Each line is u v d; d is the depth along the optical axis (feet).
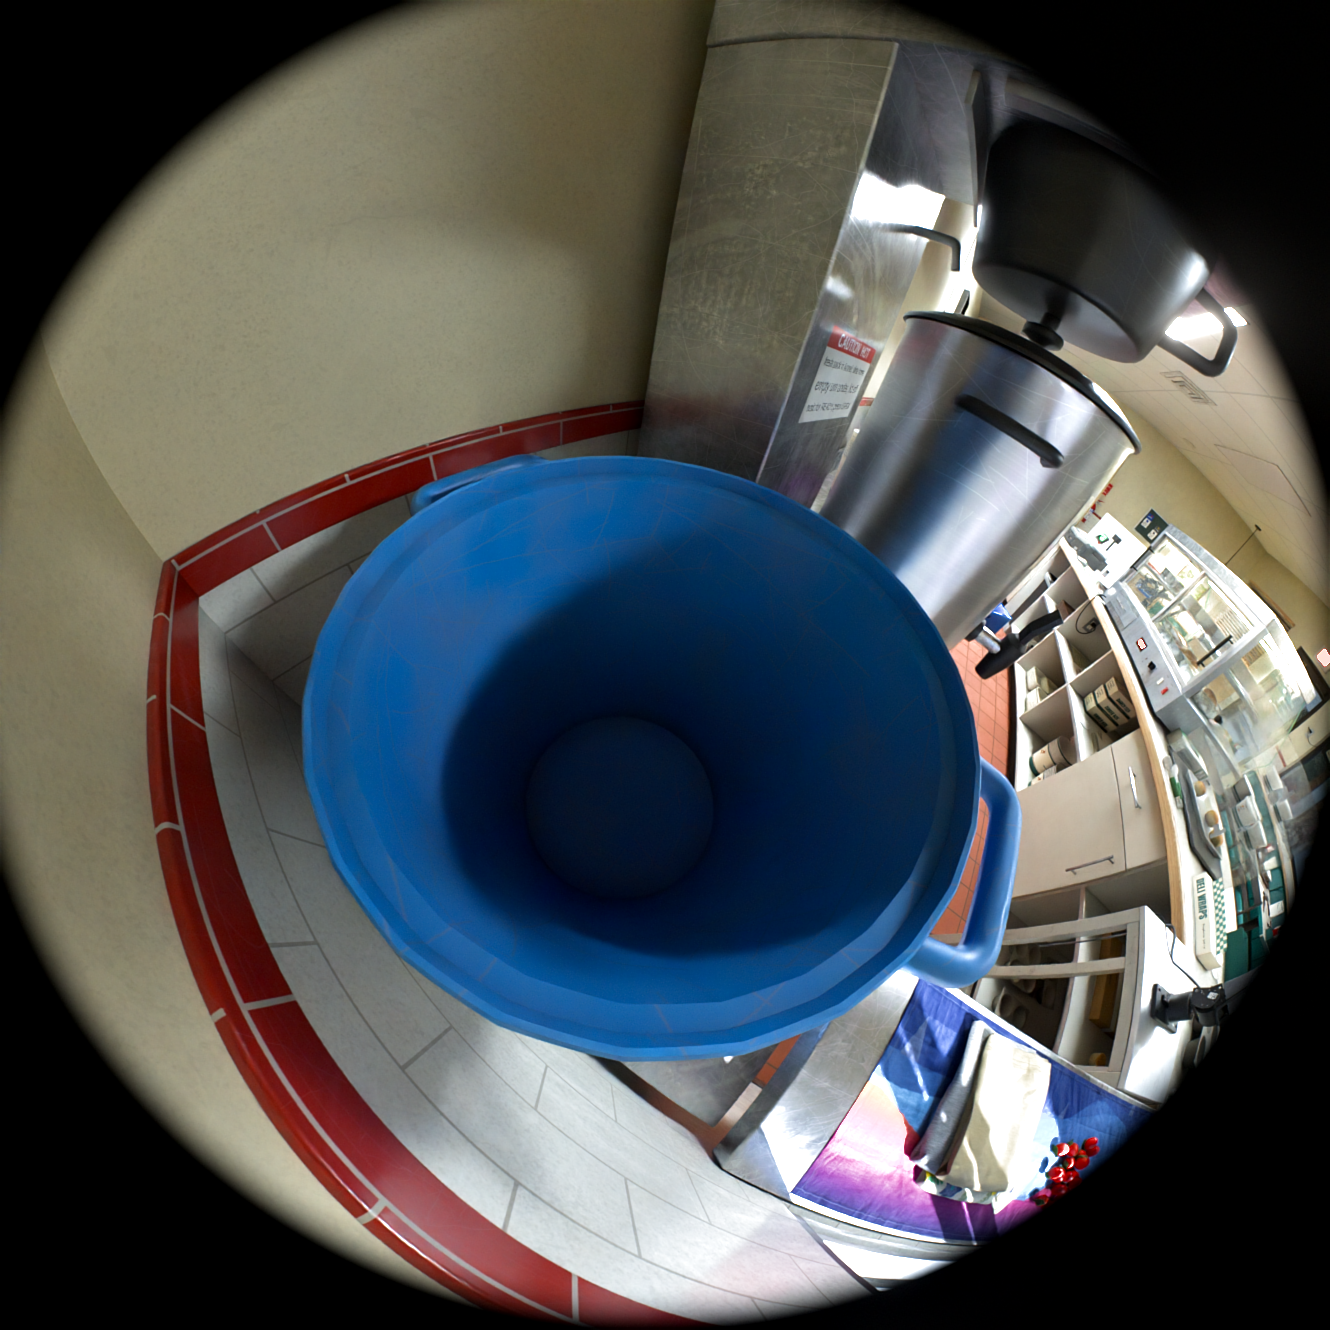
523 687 1.075
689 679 1.301
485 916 0.333
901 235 0.655
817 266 0.598
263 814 0.459
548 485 0.731
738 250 0.674
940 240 0.646
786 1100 0.616
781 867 0.656
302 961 0.303
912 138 0.343
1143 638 3.102
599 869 1.173
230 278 0.266
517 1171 0.219
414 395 0.754
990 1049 0.602
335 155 0.225
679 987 0.282
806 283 0.641
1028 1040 0.623
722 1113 0.666
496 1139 0.263
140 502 0.349
